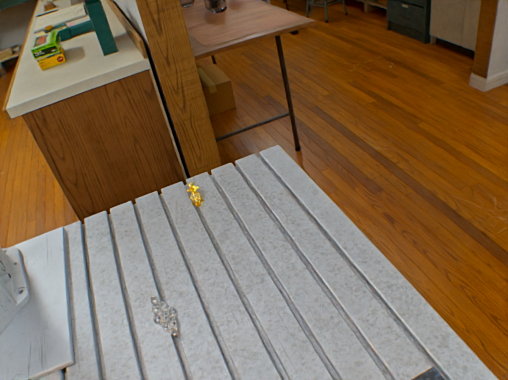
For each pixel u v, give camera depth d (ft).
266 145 7.729
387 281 1.845
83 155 4.145
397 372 1.504
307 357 1.627
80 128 3.980
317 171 6.845
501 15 7.084
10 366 1.769
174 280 2.077
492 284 4.559
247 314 1.844
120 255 2.286
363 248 2.025
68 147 4.033
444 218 5.520
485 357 3.913
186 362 1.743
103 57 4.182
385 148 7.023
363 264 1.948
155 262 2.199
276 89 9.540
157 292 2.033
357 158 6.936
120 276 2.213
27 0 14.005
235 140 8.060
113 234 2.500
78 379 1.706
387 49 10.412
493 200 5.602
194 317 1.878
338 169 6.791
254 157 2.816
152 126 4.281
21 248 2.434
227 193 2.559
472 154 6.487
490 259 4.838
